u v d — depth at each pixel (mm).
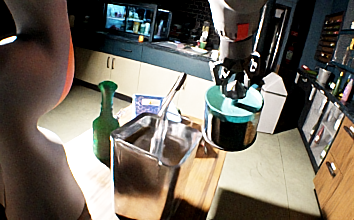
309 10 3960
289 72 4529
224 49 472
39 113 356
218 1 372
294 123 3652
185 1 4730
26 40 325
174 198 481
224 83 535
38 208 397
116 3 2834
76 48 3034
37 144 368
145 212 483
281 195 1809
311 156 2357
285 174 2136
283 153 2559
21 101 304
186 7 4771
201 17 4733
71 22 3025
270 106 2855
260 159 2341
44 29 325
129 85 2902
